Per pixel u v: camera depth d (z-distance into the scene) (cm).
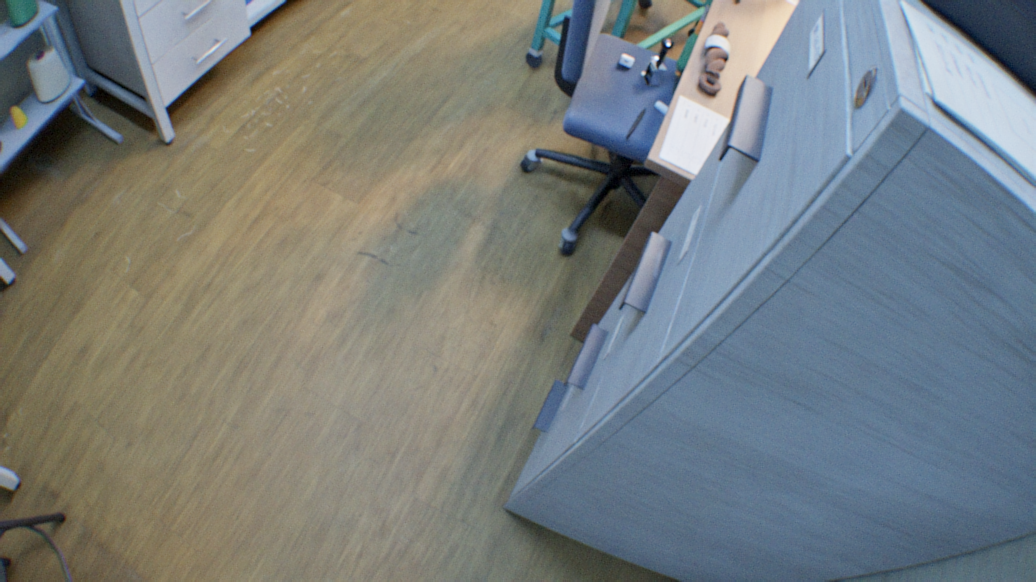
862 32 32.8
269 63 198.9
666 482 72.9
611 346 91.3
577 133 143.1
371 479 129.6
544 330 161.1
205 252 152.4
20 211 142.4
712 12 134.1
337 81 199.1
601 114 144.2
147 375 128.8
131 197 156.2
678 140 102.6
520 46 228.4
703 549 94.5
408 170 182.5
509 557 125.4
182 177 164.3
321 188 172.4
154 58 142.5
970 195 24.2
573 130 142.8
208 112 180.7
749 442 54.7
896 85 24.5
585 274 173.7
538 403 149.0
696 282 53.4
